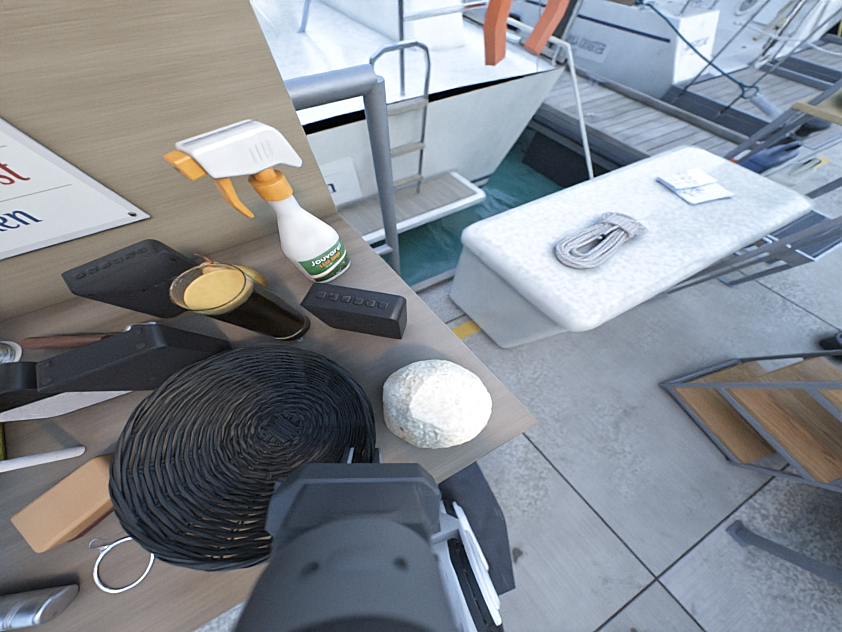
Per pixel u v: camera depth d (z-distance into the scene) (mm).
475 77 1322
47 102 198
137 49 195
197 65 216
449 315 1282
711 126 2019
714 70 2542
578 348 1208
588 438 1035
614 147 1951
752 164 1146
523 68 1412
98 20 177
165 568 233
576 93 1453
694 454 1012
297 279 377
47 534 217
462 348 330
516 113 1655
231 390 286
